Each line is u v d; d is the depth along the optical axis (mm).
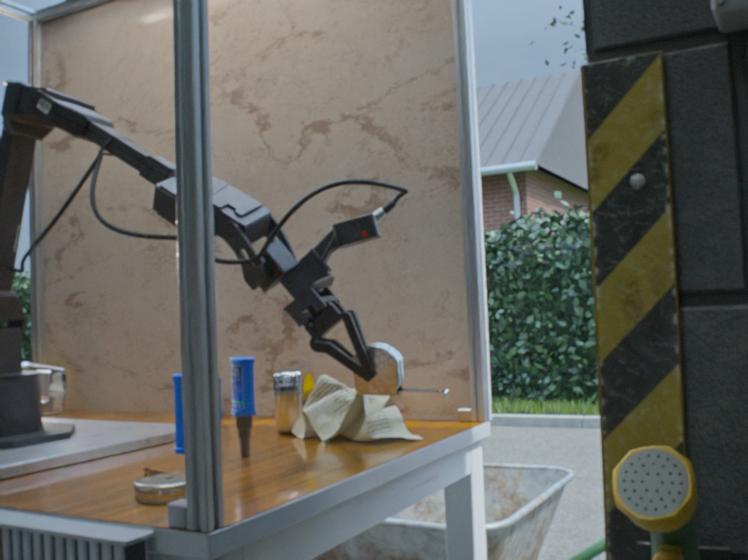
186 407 571
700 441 592
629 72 617
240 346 1291
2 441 895
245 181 1293
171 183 859
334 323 827
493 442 6120
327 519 723
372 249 1184
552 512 1867
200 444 565
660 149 605
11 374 972
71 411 1428
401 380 850
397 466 834
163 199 856
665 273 602
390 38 1178
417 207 1152
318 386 1032
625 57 620
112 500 676
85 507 652
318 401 1034
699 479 592
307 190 1238
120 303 1414
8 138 956
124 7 1428
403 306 1159
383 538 1589
